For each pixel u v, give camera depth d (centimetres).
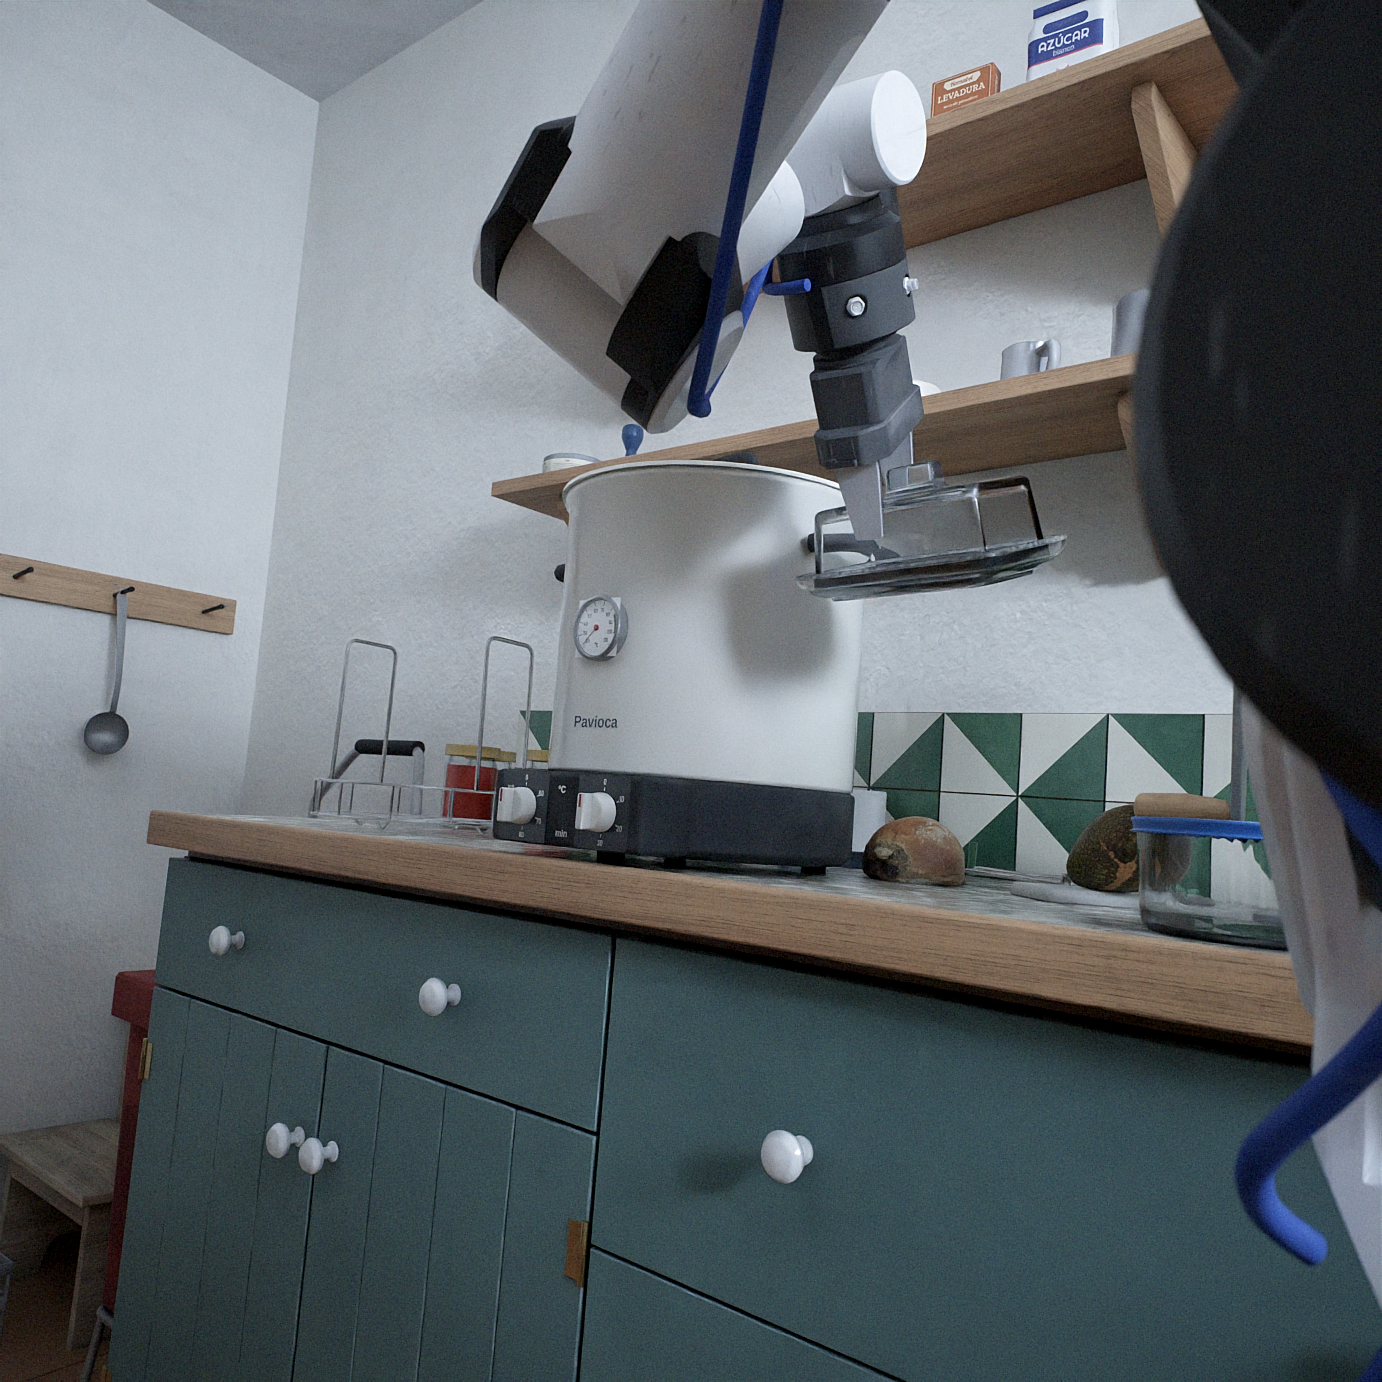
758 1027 83.9
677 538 99.7
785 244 70.8
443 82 229.8
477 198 217.4
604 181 50.1
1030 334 139.0
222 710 243.6
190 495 238.6
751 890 82.2
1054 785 129.2
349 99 253.4
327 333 247.4
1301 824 26.8
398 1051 110.9
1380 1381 22.6
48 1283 205.9
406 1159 108.0
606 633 100.6
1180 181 121.2
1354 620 10.6
